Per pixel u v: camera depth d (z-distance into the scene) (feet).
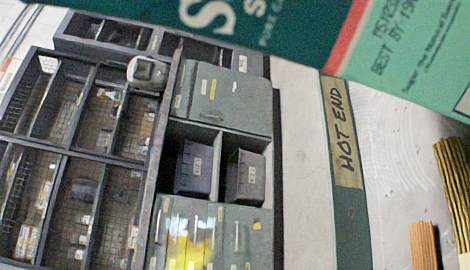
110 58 7.572
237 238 5.462
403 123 0.554
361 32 0.178
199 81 7.001
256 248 5.621
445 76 0.206
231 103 7.026
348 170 0.631
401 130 0.556
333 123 0.681
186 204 5.562
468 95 0.221
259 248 5.641
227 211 5.779
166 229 5.213
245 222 5.798
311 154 5.802
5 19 8.188
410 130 0.533
